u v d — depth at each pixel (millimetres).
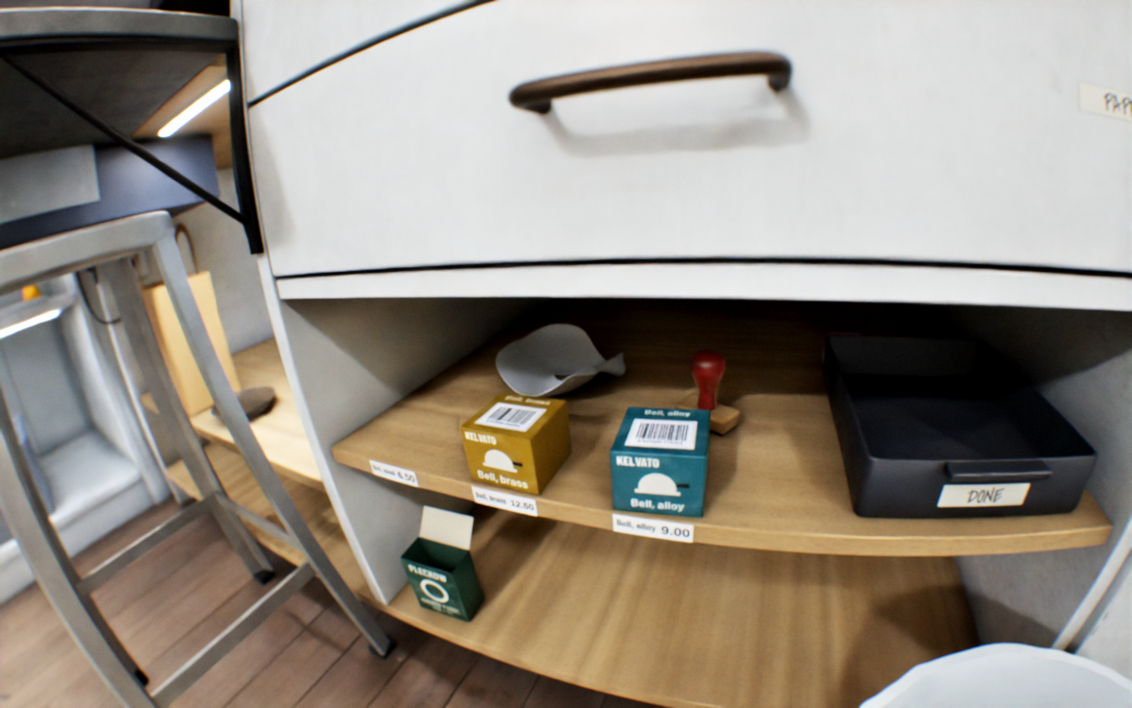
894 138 170
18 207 301
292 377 397
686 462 285
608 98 216
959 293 180
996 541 207
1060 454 223
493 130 244
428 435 443
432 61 244
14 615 377
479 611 482
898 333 556
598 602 485
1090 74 113
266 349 981
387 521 502
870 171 180
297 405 409
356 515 457
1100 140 121
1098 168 125
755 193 205
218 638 313
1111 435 187
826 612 410
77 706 287
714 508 302
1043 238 150
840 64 169
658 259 254
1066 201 139
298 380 396
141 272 724
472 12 225
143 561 618
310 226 324
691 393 476
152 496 794
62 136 313
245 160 329
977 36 136
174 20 238
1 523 448
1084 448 194
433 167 266
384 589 487
